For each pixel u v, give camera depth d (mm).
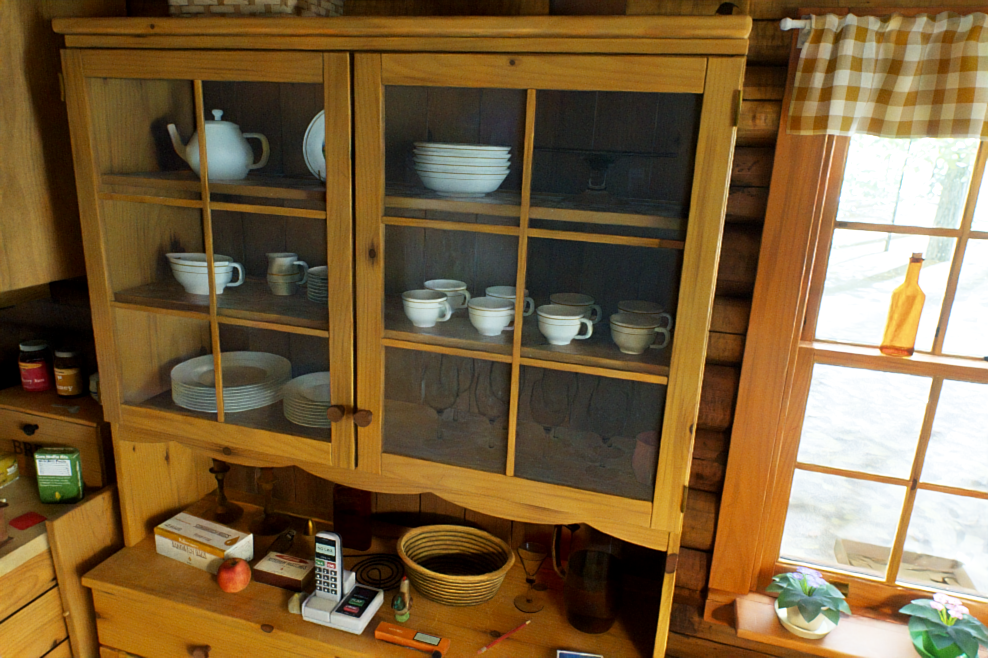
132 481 1594
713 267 1050
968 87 1119
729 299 1429
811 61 1206
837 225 1390
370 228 1204
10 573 1478
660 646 1265
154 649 1524
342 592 1427
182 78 1240
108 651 1572
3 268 1429
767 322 1378
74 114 1330
